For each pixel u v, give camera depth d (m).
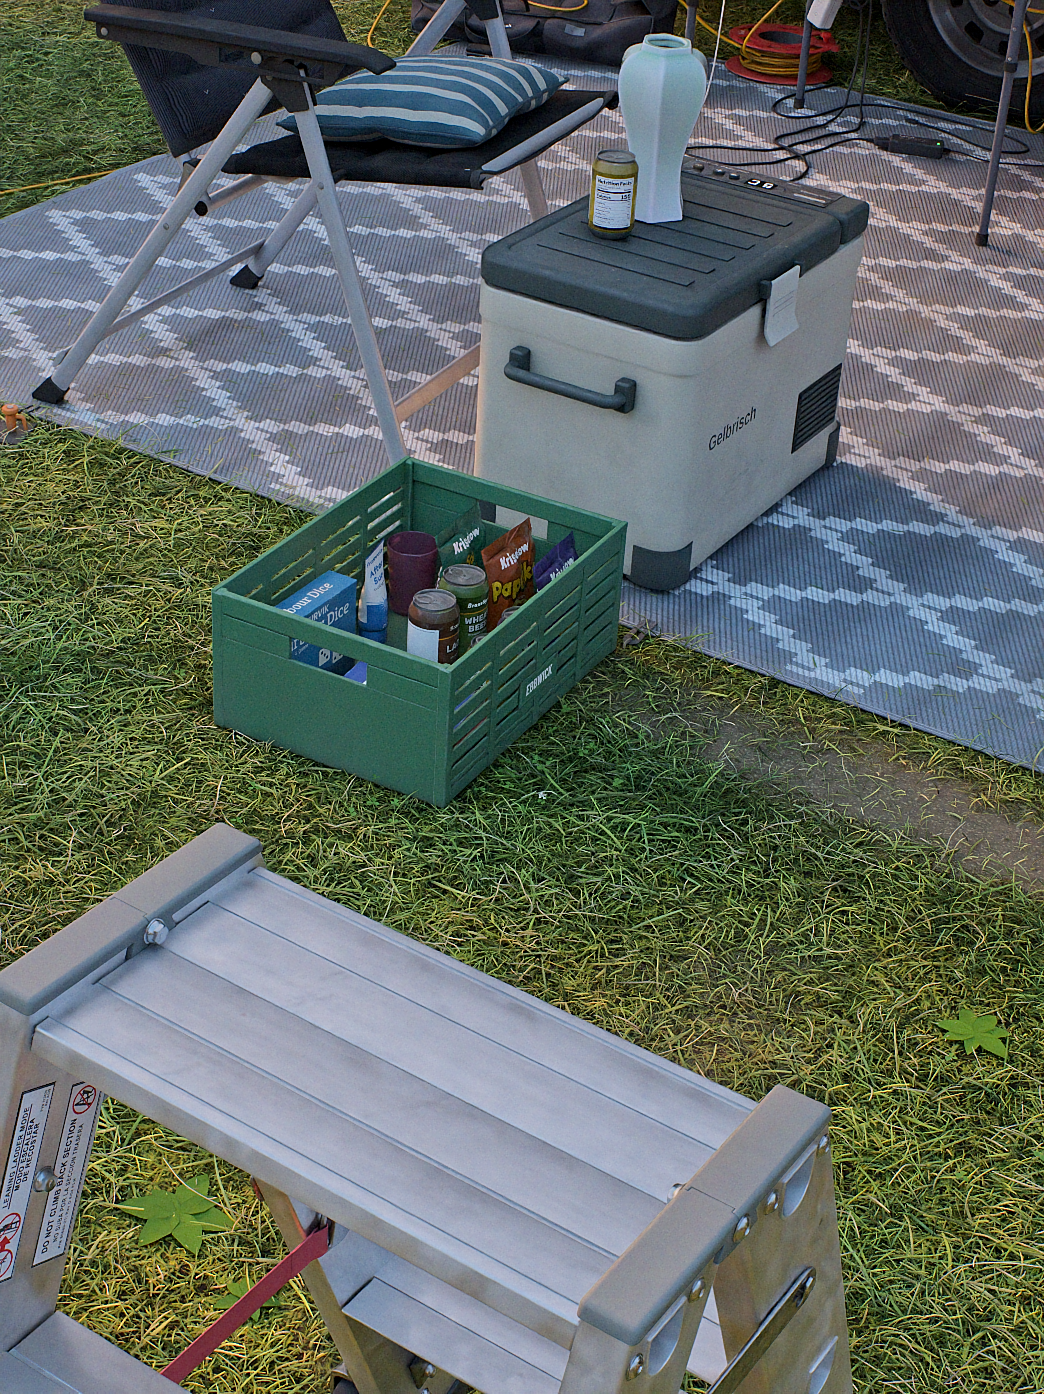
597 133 5.010
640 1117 1.228
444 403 3.771
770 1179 1.168
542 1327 1.111
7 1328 1.346
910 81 5.479
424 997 1.303
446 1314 1.714
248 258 4.268
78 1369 1.343
